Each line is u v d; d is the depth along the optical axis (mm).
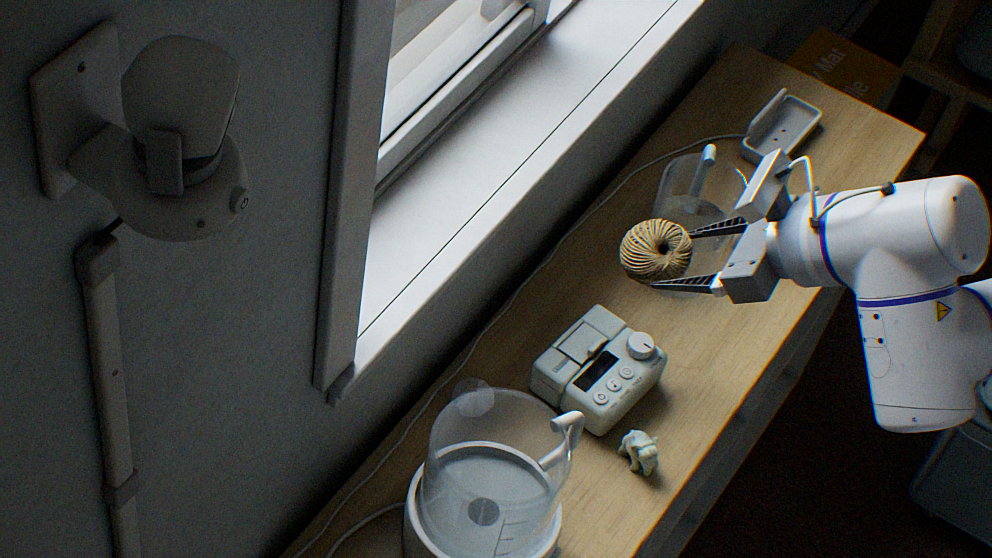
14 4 793
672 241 1671
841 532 2454
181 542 1432
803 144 2086
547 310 1885
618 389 1736
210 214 838
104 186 881
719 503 2485
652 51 1838
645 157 2060
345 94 1177
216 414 1336
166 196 833
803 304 1902
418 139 1693
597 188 2069
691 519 2381
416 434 1763
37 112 849
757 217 1507
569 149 1732
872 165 2064
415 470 1731
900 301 1438
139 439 1225
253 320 1293
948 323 1437
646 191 2020
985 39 2580
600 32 1858
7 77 821
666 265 1667
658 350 1777
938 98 2870
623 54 1833
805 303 1903
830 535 2450
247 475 1489
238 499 1504
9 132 850
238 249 1191
